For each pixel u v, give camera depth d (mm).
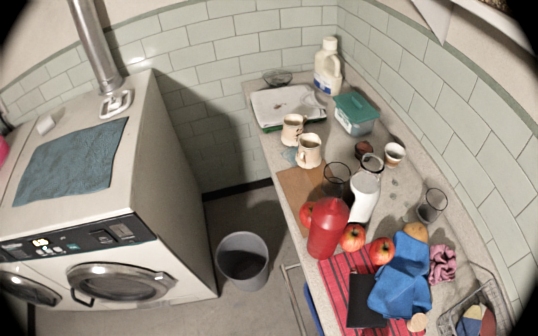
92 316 1293
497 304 426
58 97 942
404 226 634
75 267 703
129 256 735
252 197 1863
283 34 1076
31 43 684
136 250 714
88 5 638
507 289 406
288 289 642
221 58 1098
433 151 704
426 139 727
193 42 1001
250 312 1355
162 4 830
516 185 389
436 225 664
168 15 872
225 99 1274
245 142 1533
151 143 847
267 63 1176
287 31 1068
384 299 526
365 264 621
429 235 648
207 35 994
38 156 715
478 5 210
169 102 1195
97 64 815
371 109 873
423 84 668
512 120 372
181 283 1007
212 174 1668
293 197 768
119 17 804
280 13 992
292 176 817
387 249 582
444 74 563
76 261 695
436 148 687
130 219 585
